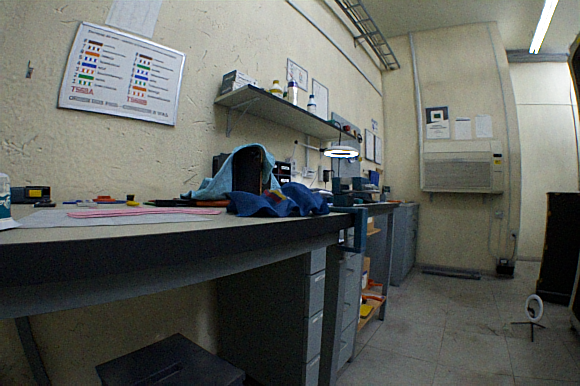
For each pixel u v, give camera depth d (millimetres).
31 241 105
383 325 1507
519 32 2036
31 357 376
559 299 1269
